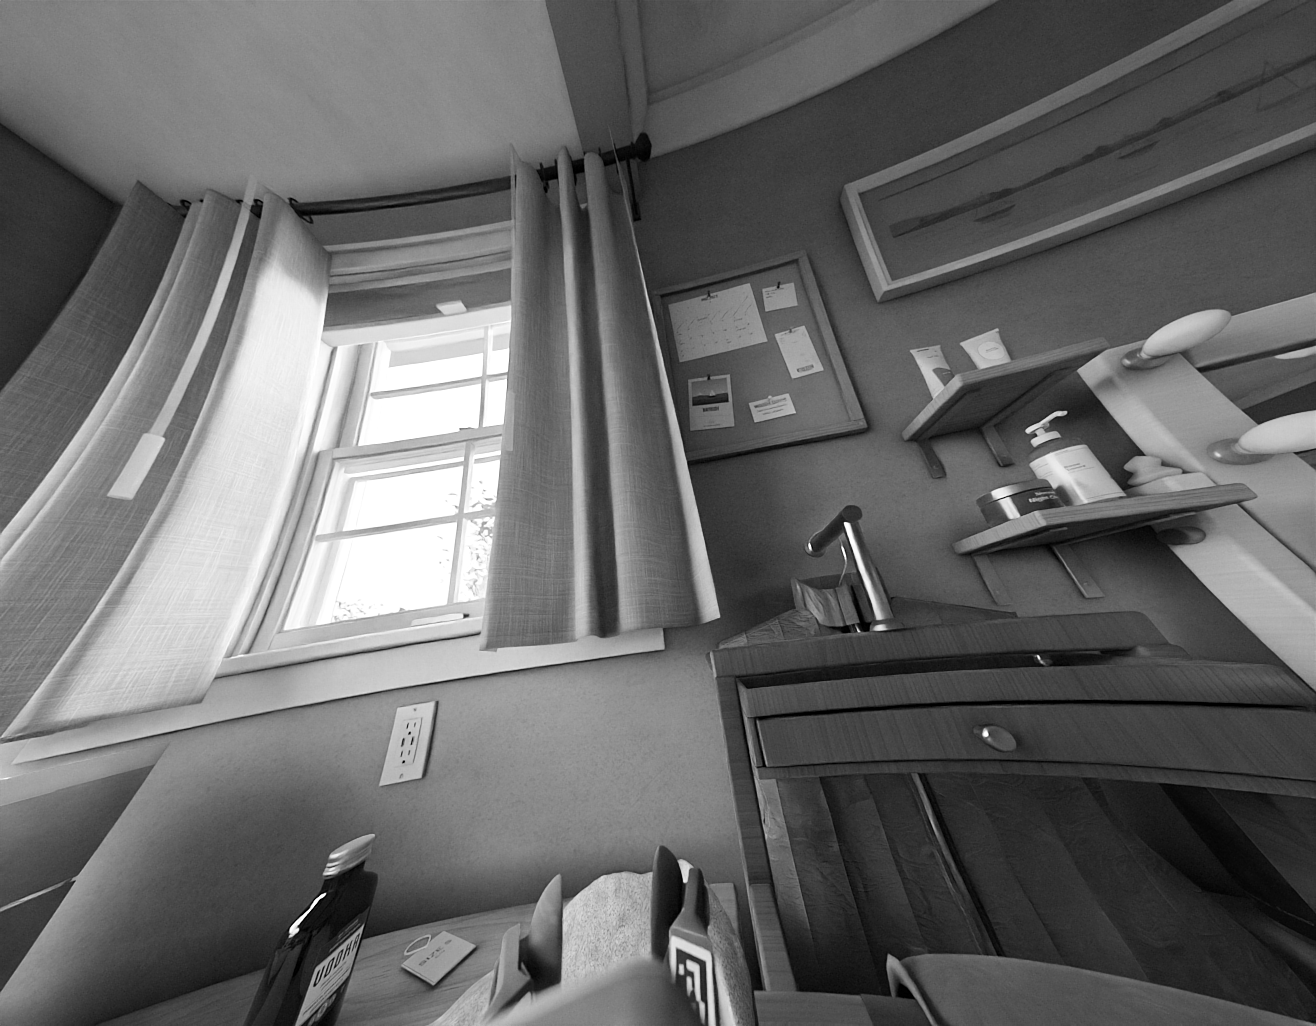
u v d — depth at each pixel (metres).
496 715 0.550
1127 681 0.267
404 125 0.994
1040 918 0.329
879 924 0.337
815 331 0.716
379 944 0.446
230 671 0.601
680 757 0.494
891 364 0.672
